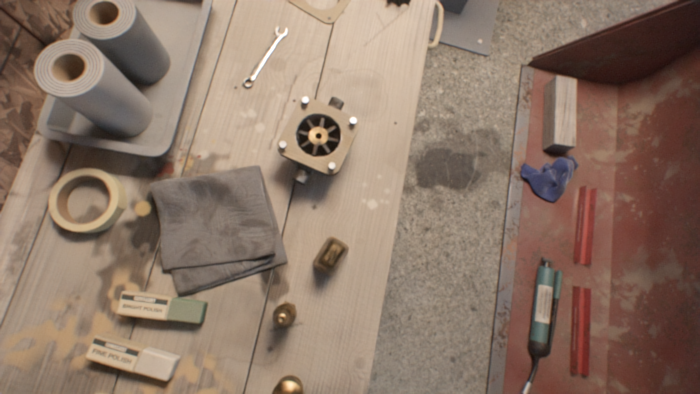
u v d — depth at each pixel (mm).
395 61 705
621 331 1357
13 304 558
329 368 581
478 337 1375
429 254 1422
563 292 1423
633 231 1419
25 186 595
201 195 606
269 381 569
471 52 1627
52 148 611
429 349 1349
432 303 1385
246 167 619
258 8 702
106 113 537
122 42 536
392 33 717
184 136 636
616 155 1540
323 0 719
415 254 1417
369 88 688
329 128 602
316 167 580
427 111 1548
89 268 579
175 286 585
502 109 1583
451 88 1581
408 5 734
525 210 1478
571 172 1483
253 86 668
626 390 1298
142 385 552
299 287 602
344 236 627
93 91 488
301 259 612
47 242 581
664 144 1385
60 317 560
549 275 1373
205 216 605
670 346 1198
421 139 1519
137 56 574
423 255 1419
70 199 597
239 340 578
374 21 719
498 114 1576
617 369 1333
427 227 1444
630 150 1508
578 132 1574
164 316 550
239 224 607
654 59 1437
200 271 586
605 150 1555
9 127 572
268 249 590
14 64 558
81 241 586
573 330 1380
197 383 560
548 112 1534
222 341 575
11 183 597
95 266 580
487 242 1454
